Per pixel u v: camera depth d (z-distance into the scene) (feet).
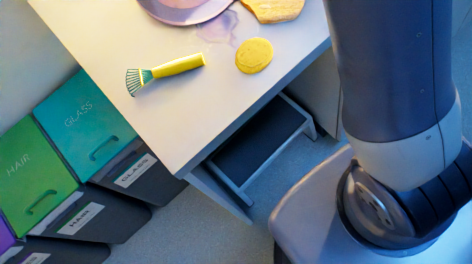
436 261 1.931
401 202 1.360
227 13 2.615
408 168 1.228
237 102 2.389
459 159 1.359
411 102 1.034
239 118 2.383
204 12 2.637
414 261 1.947
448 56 0.999
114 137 3.590
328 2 0.868
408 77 0.963
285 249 2.085
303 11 2.523
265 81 2.404
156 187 4.727
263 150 4.681
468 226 1.958
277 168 5.258
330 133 4.870
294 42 2.460
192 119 2.401
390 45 0.883
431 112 1.087
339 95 3.738
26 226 3.521
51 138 3.786
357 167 1.494
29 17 3.356
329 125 4.659
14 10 3.229
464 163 1.360
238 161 4.688
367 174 1.437
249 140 4.752
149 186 4.578
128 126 3.683
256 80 2.416
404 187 1.315
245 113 2.392
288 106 4.813
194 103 2.435
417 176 1.259
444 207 1.375
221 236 5.085
